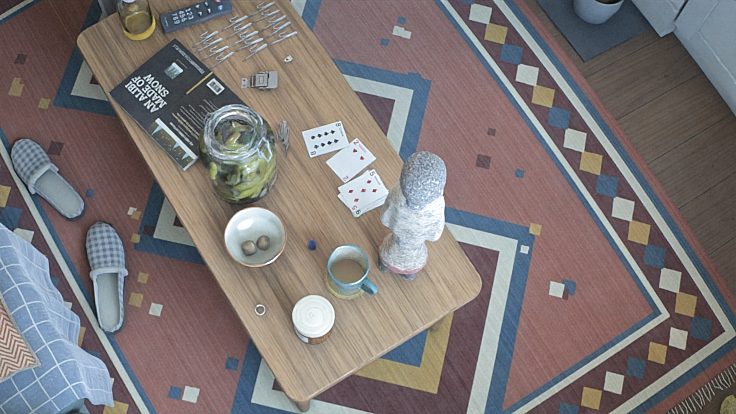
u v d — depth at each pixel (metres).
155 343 2.412
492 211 2.487
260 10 2.096
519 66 2.565
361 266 1.979
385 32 2.575
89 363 2.097
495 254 2.467
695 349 2.433
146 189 2.483
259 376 2.402
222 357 2.408
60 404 1.929
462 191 2.496
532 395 2.405
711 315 2.450
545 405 2.401
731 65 2.375
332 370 1.956
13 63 2.547
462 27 2.583
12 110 2.520
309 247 1.991
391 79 2.549
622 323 2.441
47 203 2.473
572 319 2.441
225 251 1.996
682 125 2.553
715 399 2.417
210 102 2.040
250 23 2.089
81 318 2.420
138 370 2.399
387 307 1.981
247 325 1.970
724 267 2.481
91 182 2.484
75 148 2.501
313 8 2.586
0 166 2.490
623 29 2.595
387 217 1.693
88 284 2.436
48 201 2.445
